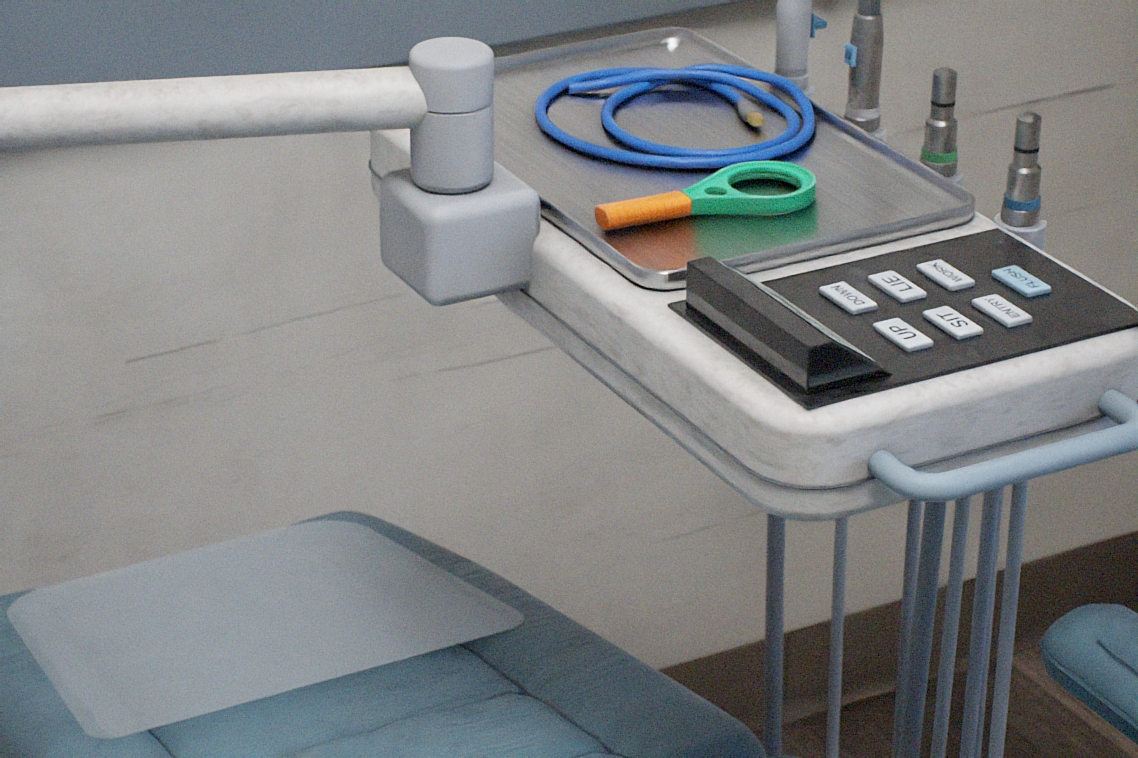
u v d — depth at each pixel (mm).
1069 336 1673
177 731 2056
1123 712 1693
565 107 1995
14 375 2519
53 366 2534
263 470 2682
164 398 2601
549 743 1995
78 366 2546
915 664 1925
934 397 1619
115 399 2577
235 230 2569
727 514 2976
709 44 2083
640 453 2889
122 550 2642
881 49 1981
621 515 2909
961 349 1657
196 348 2597
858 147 1931
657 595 2973
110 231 2510
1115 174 3051
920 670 1927
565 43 2658
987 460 1653
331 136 2578
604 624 2954
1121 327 1685
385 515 2768
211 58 2461
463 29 2569
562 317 1793
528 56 2061
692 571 2983
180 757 2026
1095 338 1678
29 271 2487
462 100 1763
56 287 2506
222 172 2540
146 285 2547
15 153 2438
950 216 1812
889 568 3116
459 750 1984
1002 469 1596
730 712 3080
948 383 1628
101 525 2621
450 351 2731
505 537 2849
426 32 2552
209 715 2072
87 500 2604
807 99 1974
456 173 1783
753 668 3072
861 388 1612
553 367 2796
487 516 2828
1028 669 3210
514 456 2815
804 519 1617
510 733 2008
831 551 3066
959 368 1636
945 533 3136
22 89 1743
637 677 2066
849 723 3112
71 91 1743
